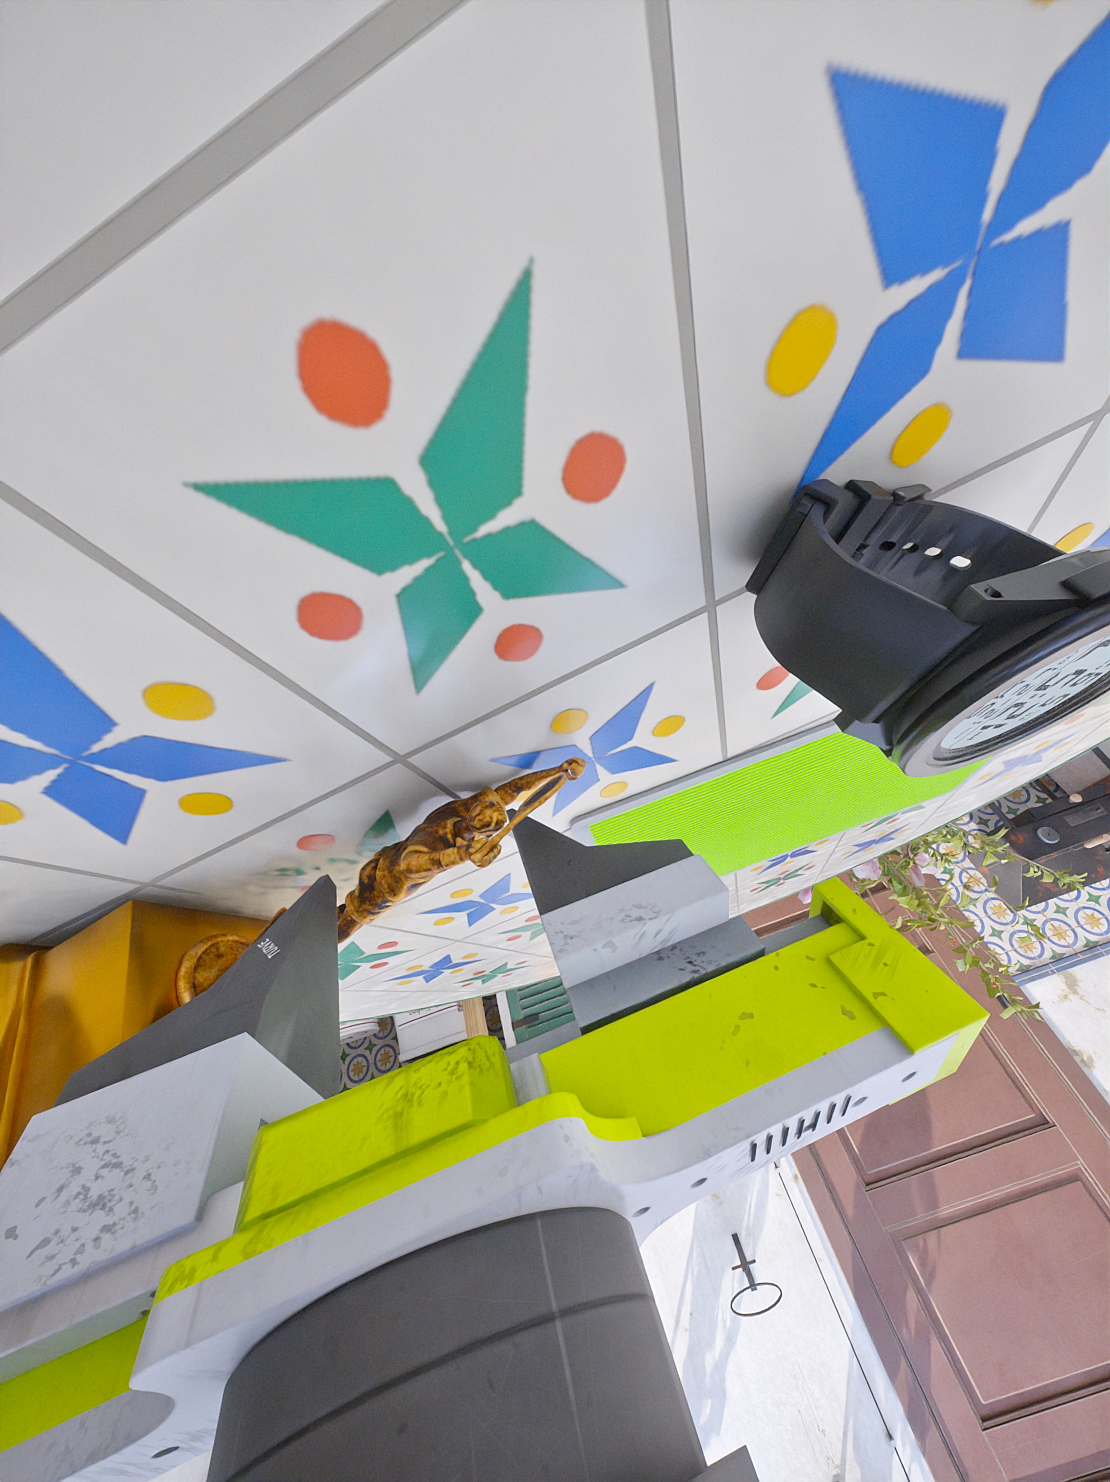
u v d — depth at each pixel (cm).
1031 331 9.0
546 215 5.9
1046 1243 152.1
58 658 8.6
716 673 15.3
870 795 31.9
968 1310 148.9
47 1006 14.3
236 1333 5.1
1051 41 6.0
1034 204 7.3
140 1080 8.5
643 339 7.3
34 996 14.7
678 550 10.8
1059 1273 148.6
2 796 10.8
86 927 16.6
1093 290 8.7
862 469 10.5
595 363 7.4
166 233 5.2
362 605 9.6
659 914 9.1
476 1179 5.5
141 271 5.4
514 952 40.5
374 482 7.8
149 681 9.6
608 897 9.7
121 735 10.4
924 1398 142.1
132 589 8.1
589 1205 6.4
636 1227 7.5
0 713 9.1
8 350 5.5
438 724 13.3
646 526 10.0
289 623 9.4
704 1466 5.2
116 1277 6.4
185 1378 5.2
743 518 10.6
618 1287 5.7
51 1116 8.3
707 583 11.9
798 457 9.8
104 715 9.8
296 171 5.1
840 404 9.1
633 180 5.9
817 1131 7.9
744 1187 173.0
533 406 7.6
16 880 13.4
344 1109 6.3
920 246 7.3
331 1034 11.8
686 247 6.6
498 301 6.5
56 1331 6.0
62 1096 8.8
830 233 6.9
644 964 9.4
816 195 6.5
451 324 6.5
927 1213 160.3
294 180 5.2
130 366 5.9
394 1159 5.8
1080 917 190.3
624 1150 6.8
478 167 5.5
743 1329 156.3
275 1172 5.8
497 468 8.2
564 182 5.8
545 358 7.1
